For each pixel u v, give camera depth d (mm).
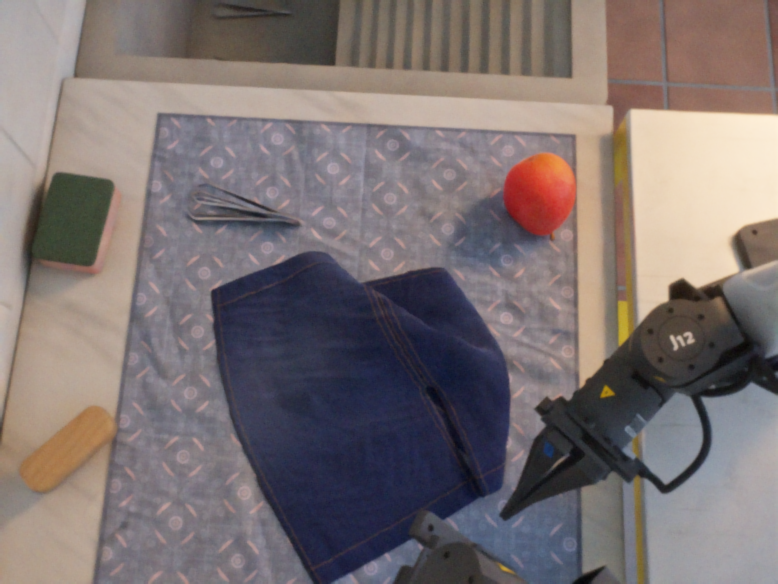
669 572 782
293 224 901
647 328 617
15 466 833
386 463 831
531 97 985
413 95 984
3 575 804
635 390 671
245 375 855
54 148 927
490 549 815
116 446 838
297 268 881
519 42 1063
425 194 916
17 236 856
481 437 830
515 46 1062
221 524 818
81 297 881
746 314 648
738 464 810
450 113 945
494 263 895
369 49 1192
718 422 821
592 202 917
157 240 898
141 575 804
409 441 836
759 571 783
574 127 942
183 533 815
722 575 782
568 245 901
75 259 859
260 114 942
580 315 882
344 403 841
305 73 990
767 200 886
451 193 916
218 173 920
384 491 825
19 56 840
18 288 869
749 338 630
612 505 829
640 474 683
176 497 825
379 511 820
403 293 879
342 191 916
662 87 1947
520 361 866
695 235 874
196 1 1378
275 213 885
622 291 1811
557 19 1037
